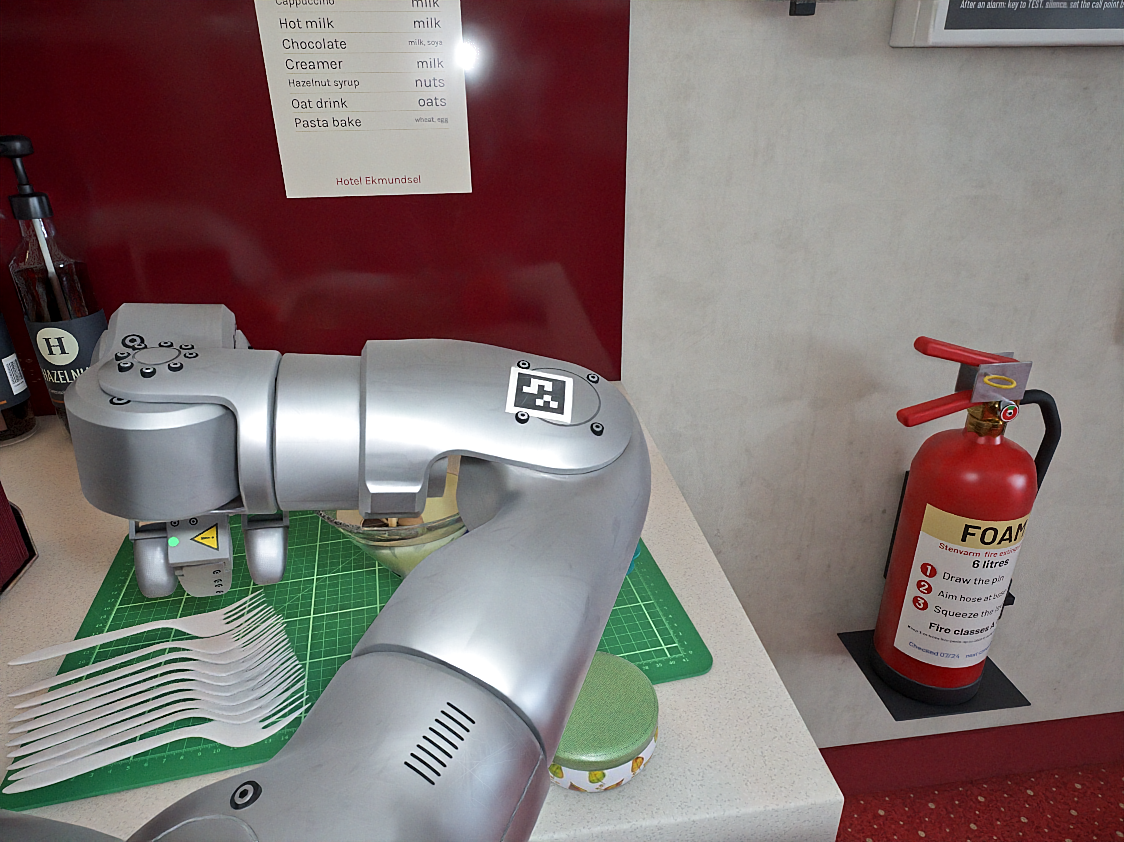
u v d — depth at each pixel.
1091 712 1.449
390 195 0.863
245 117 0.809
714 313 0.988
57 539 0.675
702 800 0.429
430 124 0.836
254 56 0.786
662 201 0.916
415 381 0.263
